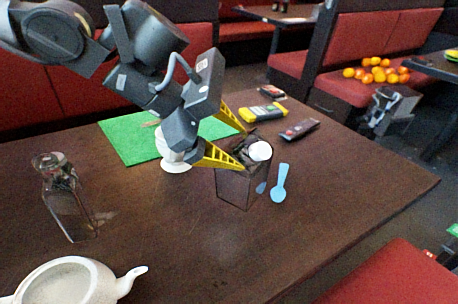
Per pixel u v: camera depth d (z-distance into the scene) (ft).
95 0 3.239
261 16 7.796
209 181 2.110
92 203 1.853
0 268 1.455
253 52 10.893
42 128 3.911
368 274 2.516
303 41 12.054
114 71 0.964
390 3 6.525
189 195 1.977
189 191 2.009
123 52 0.911
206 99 0.905
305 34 11.846
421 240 4.596
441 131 5.912
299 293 3.732
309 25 7.620
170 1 3.707
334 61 6.592
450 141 7.307
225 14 10.340
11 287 1.382
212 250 1.630
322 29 6.031
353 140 2.730
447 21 8.074
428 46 8.664
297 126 2.740
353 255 4.272
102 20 3.408
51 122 3.928
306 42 12.340
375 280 2.464
